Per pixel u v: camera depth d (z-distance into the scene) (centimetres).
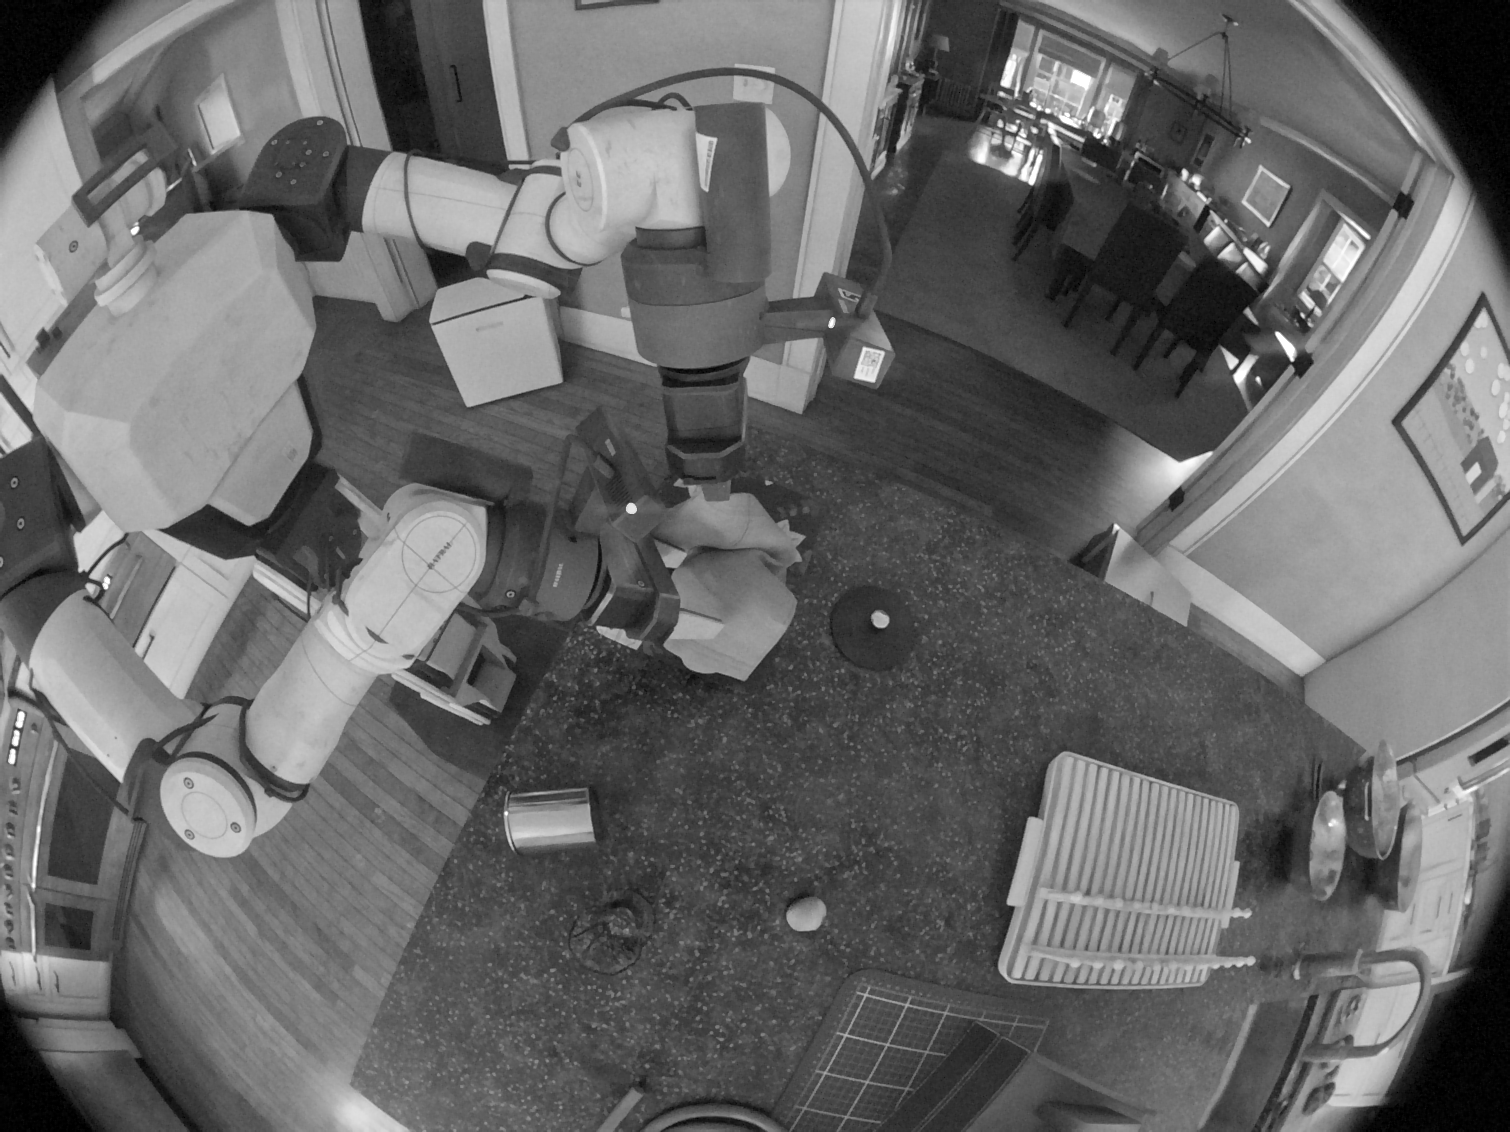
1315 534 105.2
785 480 67.5
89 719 14.2
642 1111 32.7
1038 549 64.8
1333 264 228.5
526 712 52.2
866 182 21.5
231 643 140.2
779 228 135.2
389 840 118.7
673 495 65.3
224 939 88.5
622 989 39.6
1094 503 187.3
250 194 22.6
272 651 141.0
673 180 21.0
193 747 20.4
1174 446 212.2
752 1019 38.6
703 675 54.9
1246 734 51.7
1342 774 45.8
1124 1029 33.9
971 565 63.0
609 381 202.1
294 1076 69.5
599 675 54.6
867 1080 34.7
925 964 41.2
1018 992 38.7
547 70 103.5
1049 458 196.8
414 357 211.1
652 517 32.5
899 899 44.7
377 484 175.4
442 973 38.0
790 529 63.7
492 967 39.2
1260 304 296.9
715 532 47.7
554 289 42.1
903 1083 34.2
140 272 14.3
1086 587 62.4
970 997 38.8
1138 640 58.9
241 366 26.1
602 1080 34.2
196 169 113.2
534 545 34.1
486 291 160.6
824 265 139.1
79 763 12.6
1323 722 51.4
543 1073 33.9
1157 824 44.2
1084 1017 35.9
